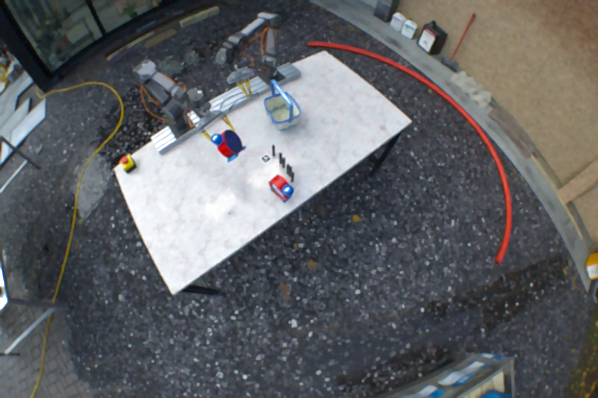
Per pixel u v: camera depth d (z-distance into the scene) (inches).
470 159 86.08
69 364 51.94
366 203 77.44
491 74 93.78
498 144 90.51
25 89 108.35
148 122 89.41
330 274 69.05
